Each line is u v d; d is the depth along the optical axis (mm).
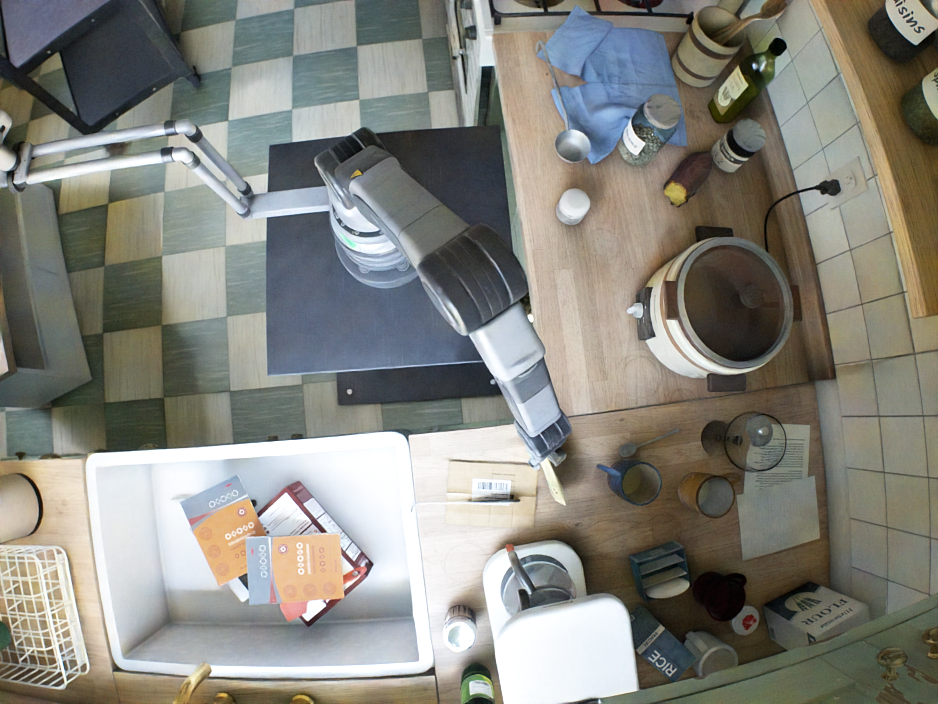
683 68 1047
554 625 626
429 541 954
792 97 922
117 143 2039
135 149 2034
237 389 1897
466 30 1179
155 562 1140
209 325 1930
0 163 538
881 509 788
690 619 930
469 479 966
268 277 1043
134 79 1873
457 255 429
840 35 535
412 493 975
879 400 795
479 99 1417
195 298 1944
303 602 1062
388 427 1881
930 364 667
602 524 958
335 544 1059
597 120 1063
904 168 509
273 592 999
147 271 1959
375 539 1182
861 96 527
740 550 948
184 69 1889
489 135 1085
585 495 965
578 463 974
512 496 961
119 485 1055
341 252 1003
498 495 962
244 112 2052
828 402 954
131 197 2003
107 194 2007
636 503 871
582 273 1022
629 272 1023
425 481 969
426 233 479
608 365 998
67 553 941
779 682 436
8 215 1735
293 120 2044
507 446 978
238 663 939
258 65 2084
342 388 1886
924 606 477
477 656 923
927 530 668
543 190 1045
